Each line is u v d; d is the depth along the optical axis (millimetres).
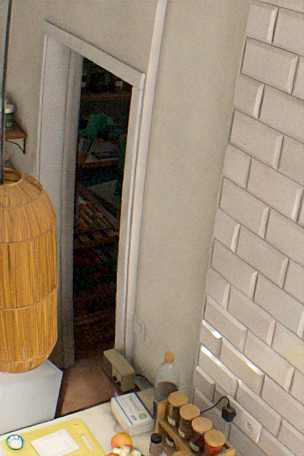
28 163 2856
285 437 1559
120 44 2004
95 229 3250
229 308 1679
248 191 1570
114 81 4443
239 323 1660
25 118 2835
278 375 1550
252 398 1650
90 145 3542
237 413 1697
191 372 1945
